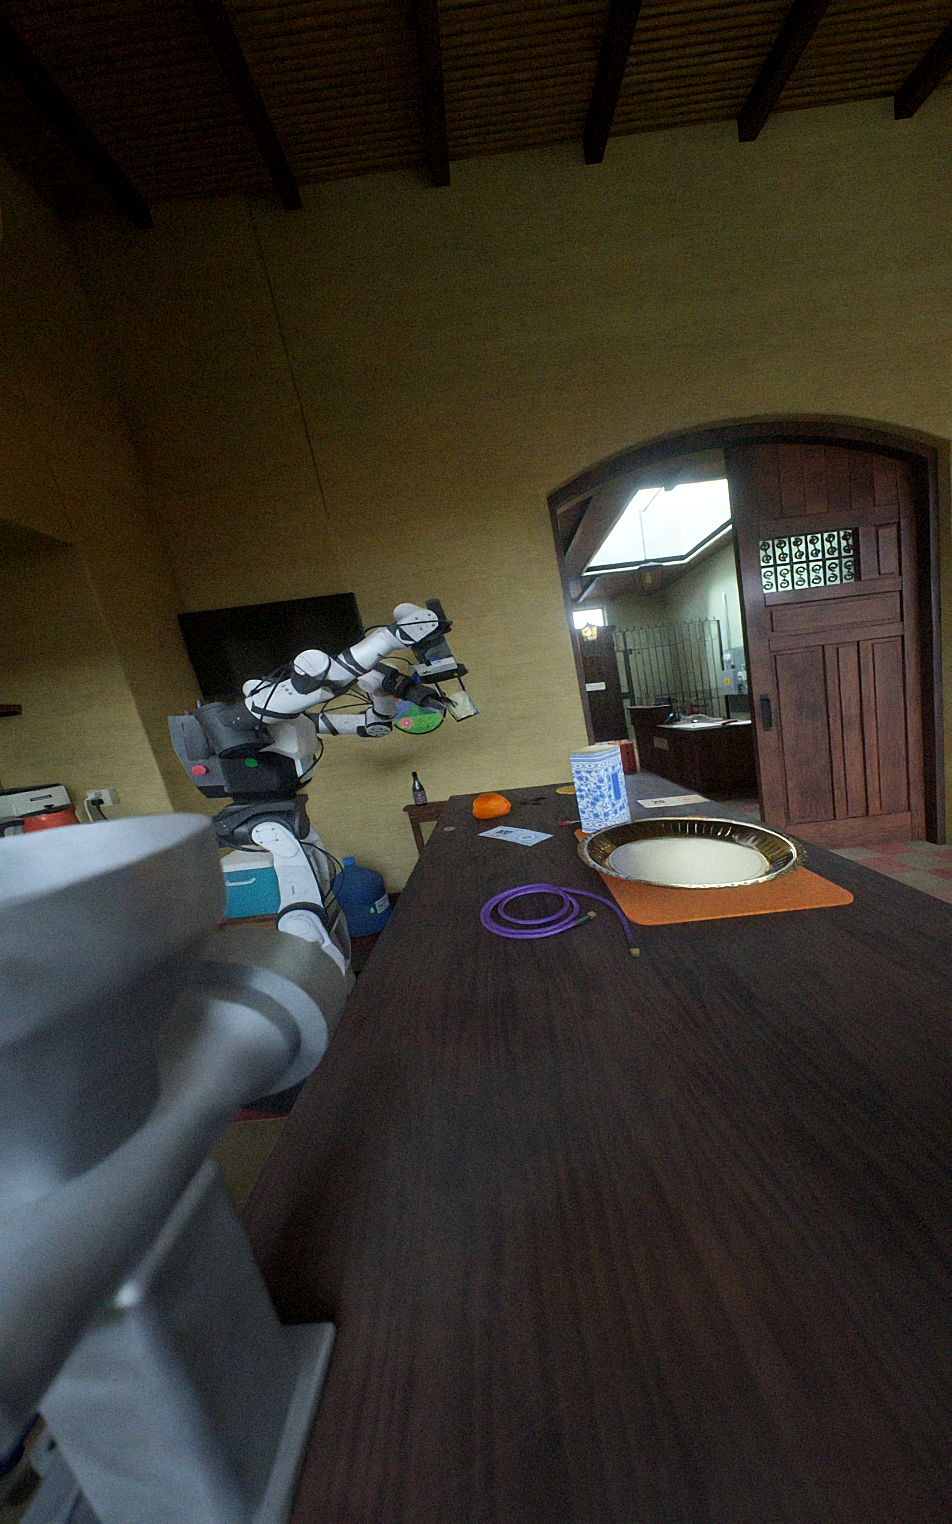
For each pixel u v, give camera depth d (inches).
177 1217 5.38
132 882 4.10
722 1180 8.90
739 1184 8.80
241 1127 45.56
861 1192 8.42
